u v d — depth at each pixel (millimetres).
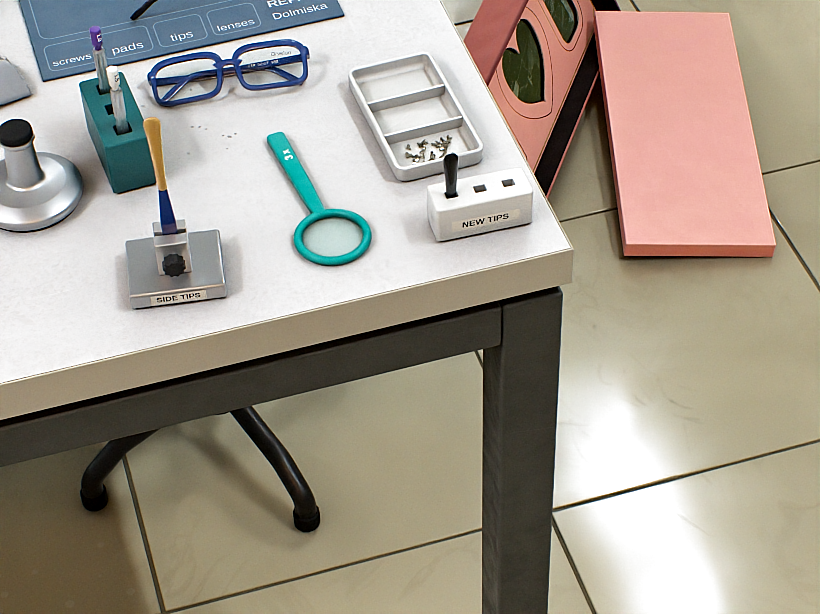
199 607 2067
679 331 2340
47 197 1392
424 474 2190
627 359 2309
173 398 1355
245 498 2173
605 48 2639
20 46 1552
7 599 2082
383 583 2083
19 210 1385
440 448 2217
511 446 1516
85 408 1336
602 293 2390
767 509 2140
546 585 1676
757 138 2593
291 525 2143
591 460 2198
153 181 1422
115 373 1313
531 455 1533
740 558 2093
